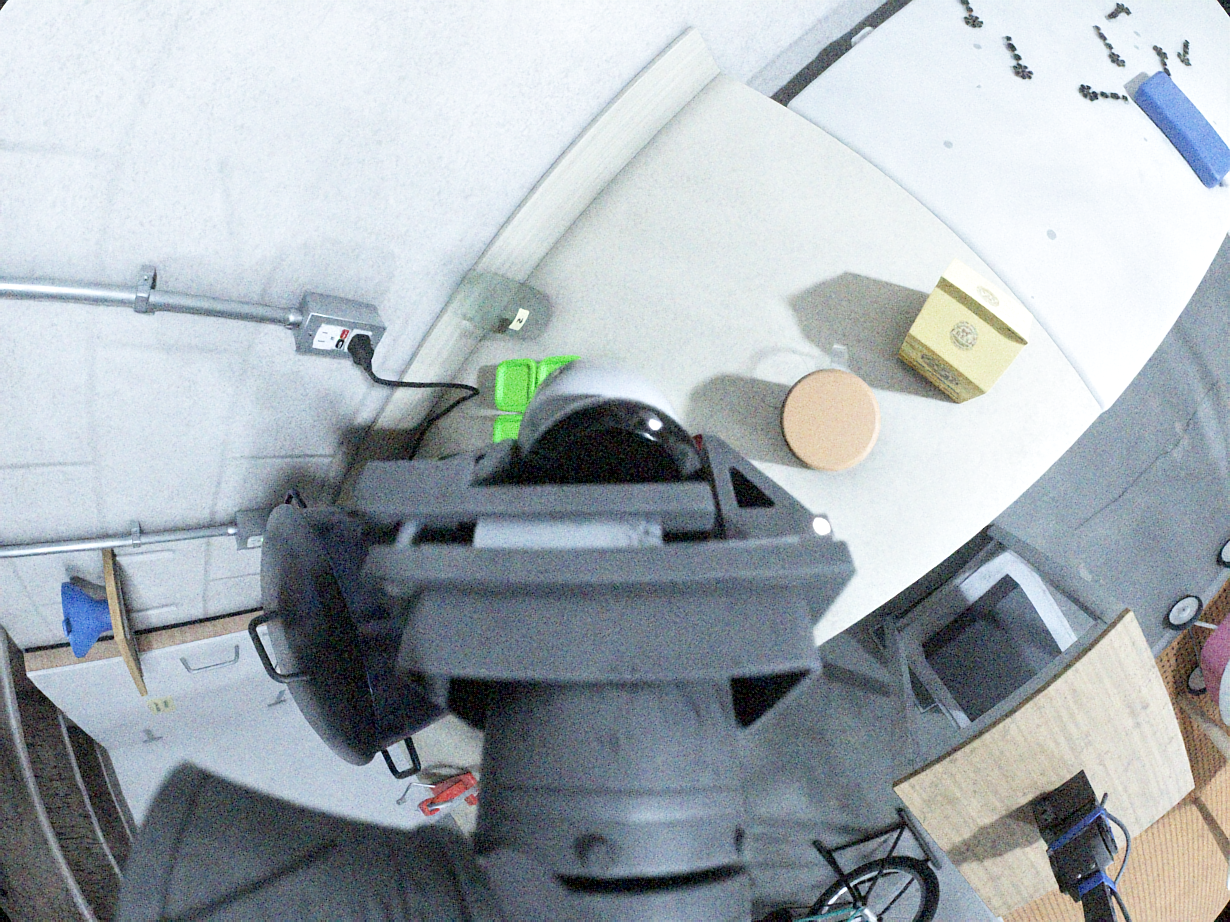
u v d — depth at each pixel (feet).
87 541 1.180
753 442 1.529
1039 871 0.980
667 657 0.246
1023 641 2.378
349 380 1.886
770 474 1.501
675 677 0.238
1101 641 1.068
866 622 3.769
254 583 2.607
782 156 1.402
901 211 1.208
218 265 1.040
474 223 1.627
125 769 2.387
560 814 0.191
